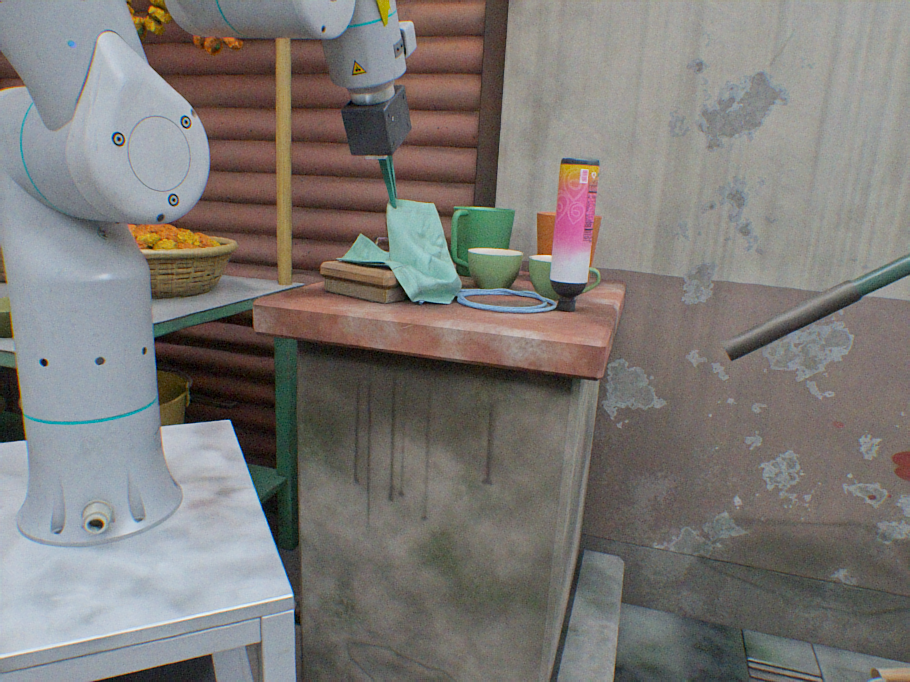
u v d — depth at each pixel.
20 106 0.522
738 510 1.290
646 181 1.203
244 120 1.492
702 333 1.234
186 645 0.518
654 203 1.207
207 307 1.130
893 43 1.033
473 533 0.915
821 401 1.195
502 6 1.239
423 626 0.980
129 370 0.603
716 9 1.101
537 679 0.940
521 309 0.870
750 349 0.883
